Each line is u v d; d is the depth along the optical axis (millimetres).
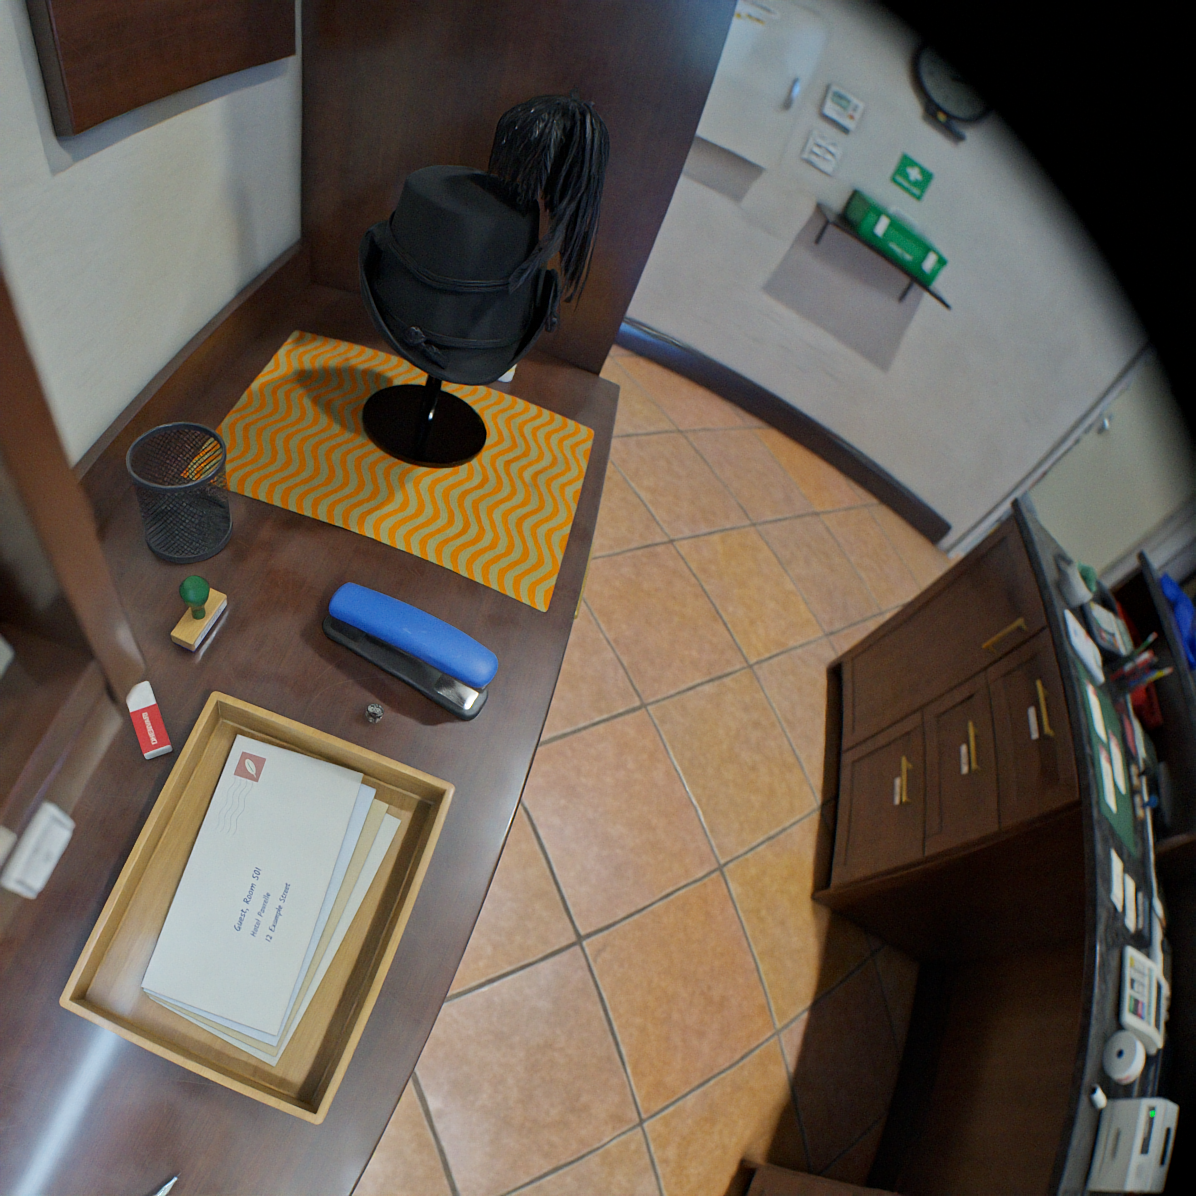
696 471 1675
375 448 590
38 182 294
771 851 1274
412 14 310
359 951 435
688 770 1352
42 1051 427
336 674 510
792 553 1565
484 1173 1106
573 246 324
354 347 650
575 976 1223
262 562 549
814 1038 1116
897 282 926
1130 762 417
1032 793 569
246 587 541
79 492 124
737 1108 1089
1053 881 580
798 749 1353
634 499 1628
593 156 251
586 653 1462
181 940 435
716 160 1020
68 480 118
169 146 365
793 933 1205
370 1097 408
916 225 667
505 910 1278
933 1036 977
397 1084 410
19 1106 414
